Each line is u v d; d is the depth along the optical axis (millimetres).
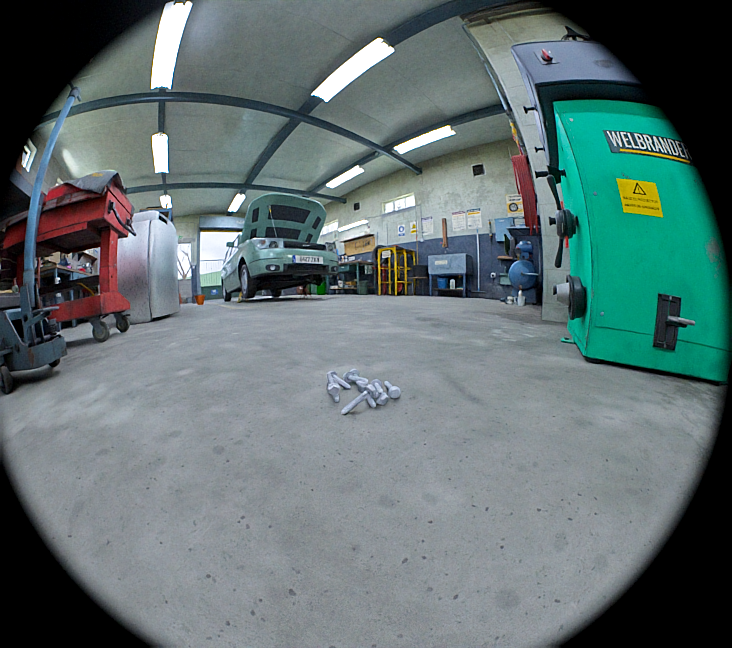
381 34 877
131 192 2437
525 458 142
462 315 1181
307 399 292
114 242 661
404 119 2588
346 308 1699
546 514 80
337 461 174
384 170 4696
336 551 88
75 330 1088
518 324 852
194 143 2228
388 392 290
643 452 67
